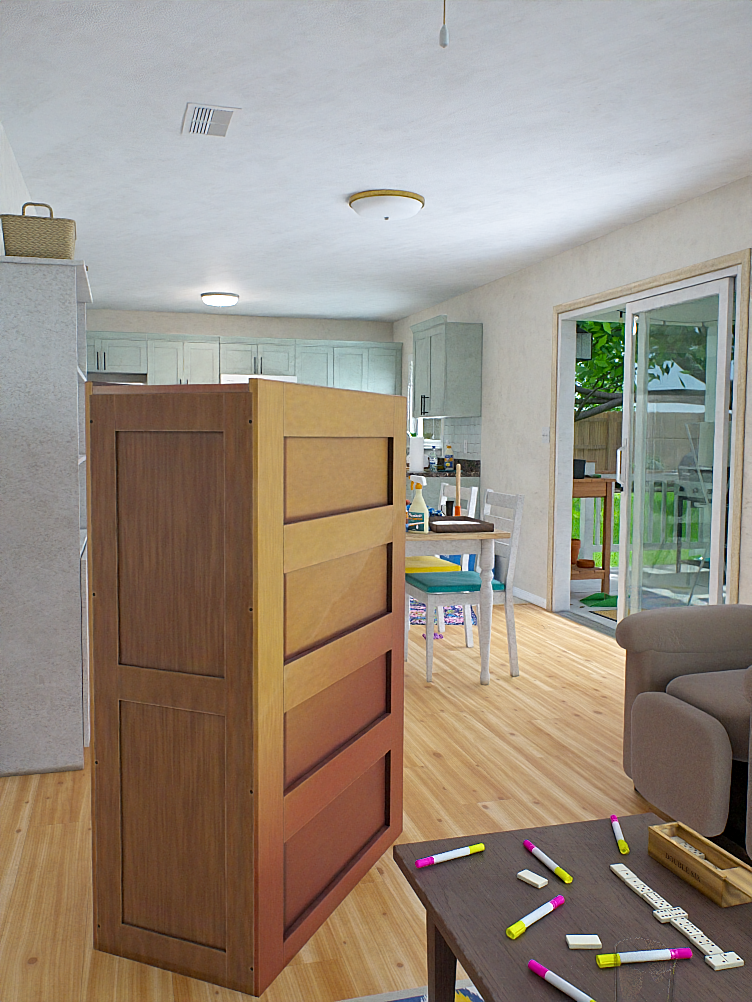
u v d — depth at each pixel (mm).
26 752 3086
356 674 2345
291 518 1975
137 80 3070
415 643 5101
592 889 1464
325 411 2077
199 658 1890
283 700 1933
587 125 3480
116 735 1985
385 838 2536
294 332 9233
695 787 2463
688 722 2498
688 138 3622
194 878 1931
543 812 2815
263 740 1856
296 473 1990
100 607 1980
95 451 1958
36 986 1910
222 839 1896
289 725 2001
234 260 6221
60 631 3089
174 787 1938
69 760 3128
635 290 5024
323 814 2184
